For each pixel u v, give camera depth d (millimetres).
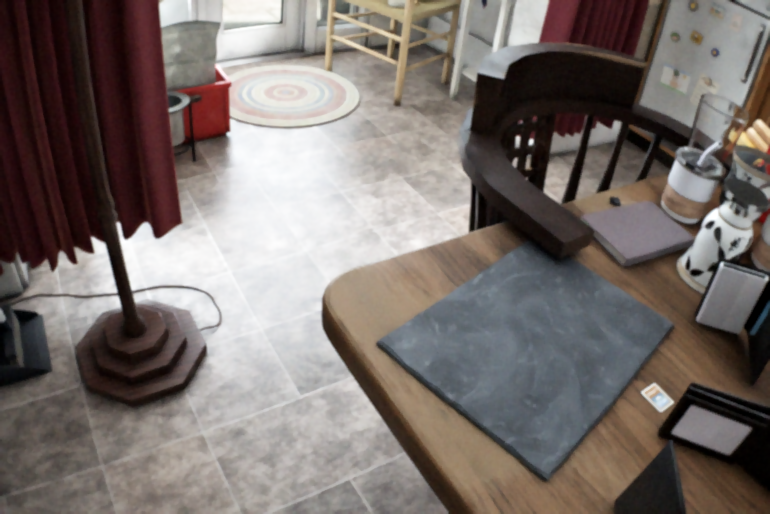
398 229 1994
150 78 1312
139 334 1385
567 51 971
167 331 1429
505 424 521
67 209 1426
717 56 2156
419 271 683
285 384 1449
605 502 468
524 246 732
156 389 1349
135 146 1467
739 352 626
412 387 552
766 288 593
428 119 2669
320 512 1191
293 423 1362
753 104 2113
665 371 595
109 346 1350
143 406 1339
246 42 2998
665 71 2414
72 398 1321
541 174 1138
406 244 1935
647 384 578
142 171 1488
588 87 1034
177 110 1965
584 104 1041
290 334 1580
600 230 765
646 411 550
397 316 623
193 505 1161
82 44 928
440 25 3318
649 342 619
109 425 1282
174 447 1266
